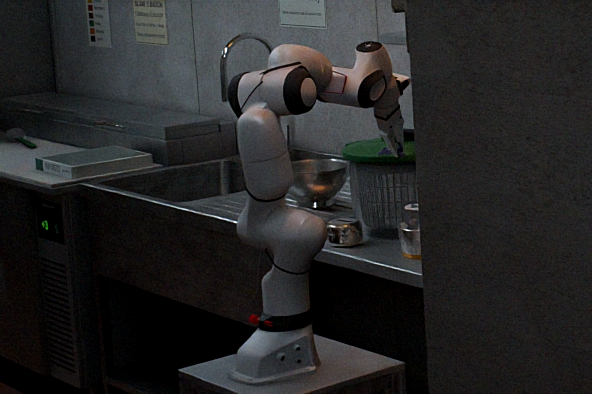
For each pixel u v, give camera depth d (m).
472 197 2.075
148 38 6.437
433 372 2.192
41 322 5.826
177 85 6.309
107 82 6.771
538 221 1.980
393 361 3.744
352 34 5.345
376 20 5.226
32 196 5.765
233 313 4.849
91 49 6.844
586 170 1.900
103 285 5.596
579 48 1.882
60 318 5.716
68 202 5.582
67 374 5.734
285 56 3.708
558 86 1.919
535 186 1.976
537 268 1.993
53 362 5.809
